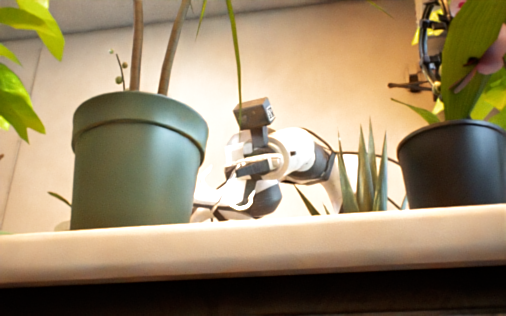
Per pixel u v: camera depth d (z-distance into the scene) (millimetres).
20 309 629
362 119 3211
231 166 1215
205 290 601
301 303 578
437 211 538
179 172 707
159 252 568
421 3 2545
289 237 551
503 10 591
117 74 3651
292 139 1327
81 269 576
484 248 516
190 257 560
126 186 672
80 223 673
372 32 3444
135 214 663
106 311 611
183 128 719
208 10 3669
